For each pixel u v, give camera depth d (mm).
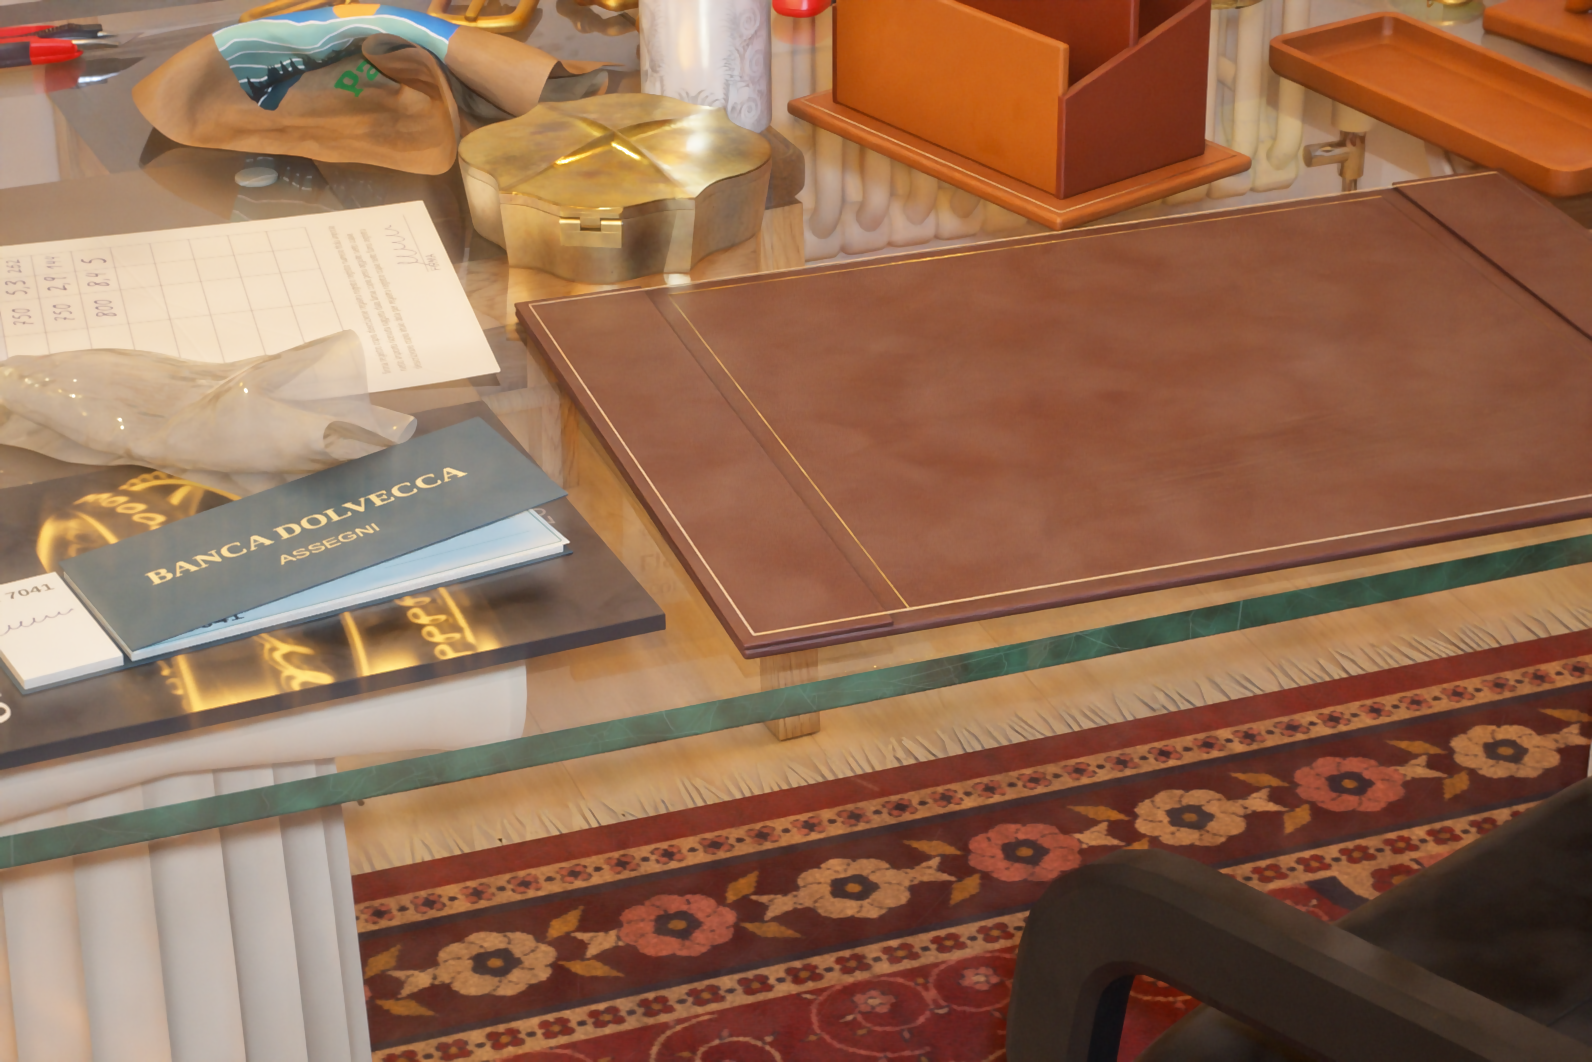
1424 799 2730
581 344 1618
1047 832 2693
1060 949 1400
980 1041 2458
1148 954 1361
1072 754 2792
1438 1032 1261
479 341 1632
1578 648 2935
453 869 2653
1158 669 2921
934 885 2630
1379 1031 1282
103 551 1425
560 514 1471
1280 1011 1317
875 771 2772
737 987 2516
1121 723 2833
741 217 1729
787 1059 2441
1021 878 2637
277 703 1344
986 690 2893
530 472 1446
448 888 2630
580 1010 2493
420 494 1440
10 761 1309
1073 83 1801
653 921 2590
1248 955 1321
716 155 1732
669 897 2618
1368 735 2815
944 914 2596
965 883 2632
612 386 1578
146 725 1325
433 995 2510
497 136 1758
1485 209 1751
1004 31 1760
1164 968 1357
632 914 2598
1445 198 1763
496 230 1734
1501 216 1743
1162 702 2868
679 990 2513
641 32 1835
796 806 2727
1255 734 2817
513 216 1703
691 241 1700
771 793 2744
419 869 2653
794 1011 2490
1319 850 2668
